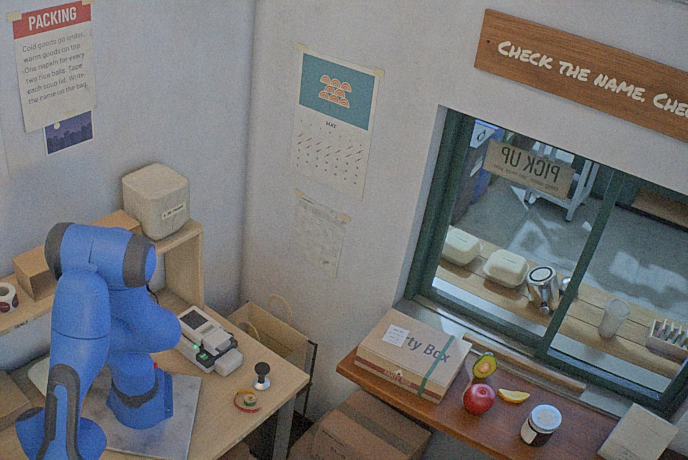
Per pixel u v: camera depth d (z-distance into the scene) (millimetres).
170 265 1800
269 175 1958
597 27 1161
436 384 1389
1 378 1323
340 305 1901
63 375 842
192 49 1644
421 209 1648
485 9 1313
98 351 900
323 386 2085
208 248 1996
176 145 1712
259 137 1942
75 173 1438
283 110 1838
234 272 2177
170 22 1546
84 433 891
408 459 1617
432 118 1498
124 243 994
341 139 1713
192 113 1725
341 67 1647
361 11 1558
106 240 991
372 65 1579
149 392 1276
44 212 1389
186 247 1706
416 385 1431
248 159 2007
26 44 1217
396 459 1611
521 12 1271
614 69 1142
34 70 1253
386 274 1734
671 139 1097
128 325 1188
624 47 1129
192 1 1585
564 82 1227
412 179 1586
